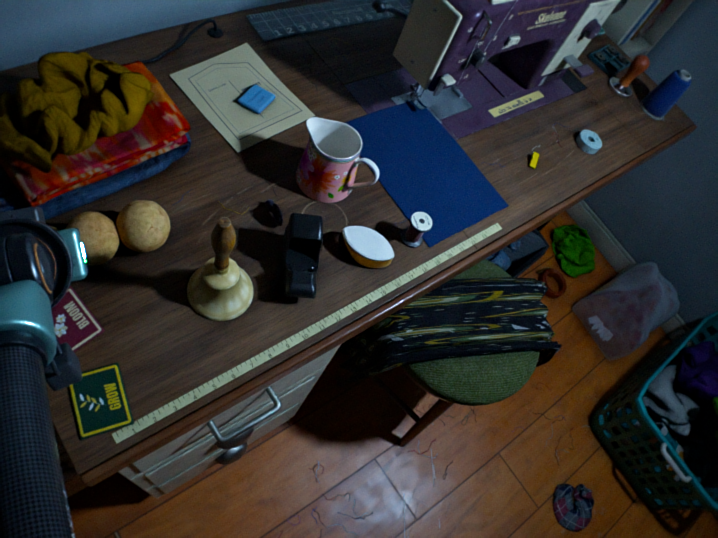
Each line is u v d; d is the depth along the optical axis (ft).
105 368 1.872
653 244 5.709
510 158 2.977
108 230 1.944
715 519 5.005
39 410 0.713
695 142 4.843
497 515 4.480
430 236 2.553
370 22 3.246
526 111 3.229
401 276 2.406
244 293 2.111
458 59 2.448
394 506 4.300
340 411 4.570
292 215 2.161
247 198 2.387
